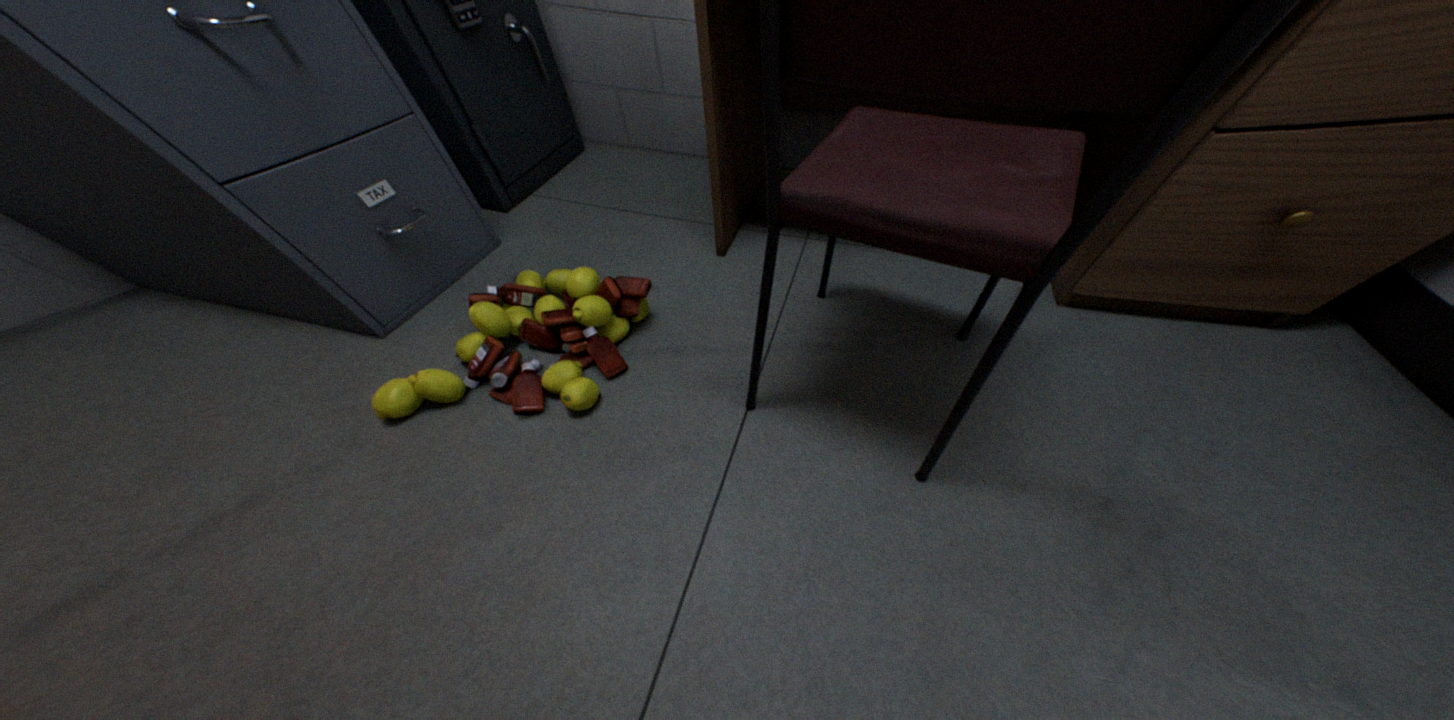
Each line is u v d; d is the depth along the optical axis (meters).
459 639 0.673
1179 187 0.892
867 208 0.569
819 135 1.590
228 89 0.817
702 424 0.919
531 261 1.305
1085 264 1.074
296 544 0.773
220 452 0.890
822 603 0.694
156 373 1.016
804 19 0.432
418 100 1.248
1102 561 0.742
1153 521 0.787
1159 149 0.378
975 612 0.689
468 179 1.408
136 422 0.937
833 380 0.997
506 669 0.647
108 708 0.657
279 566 0.752
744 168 1.335
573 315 0.939
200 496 0.835
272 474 0.858
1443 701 0.659
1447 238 1.011
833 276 1.255
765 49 0.445
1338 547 0.771
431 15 1.168
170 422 0.936
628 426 0.917
